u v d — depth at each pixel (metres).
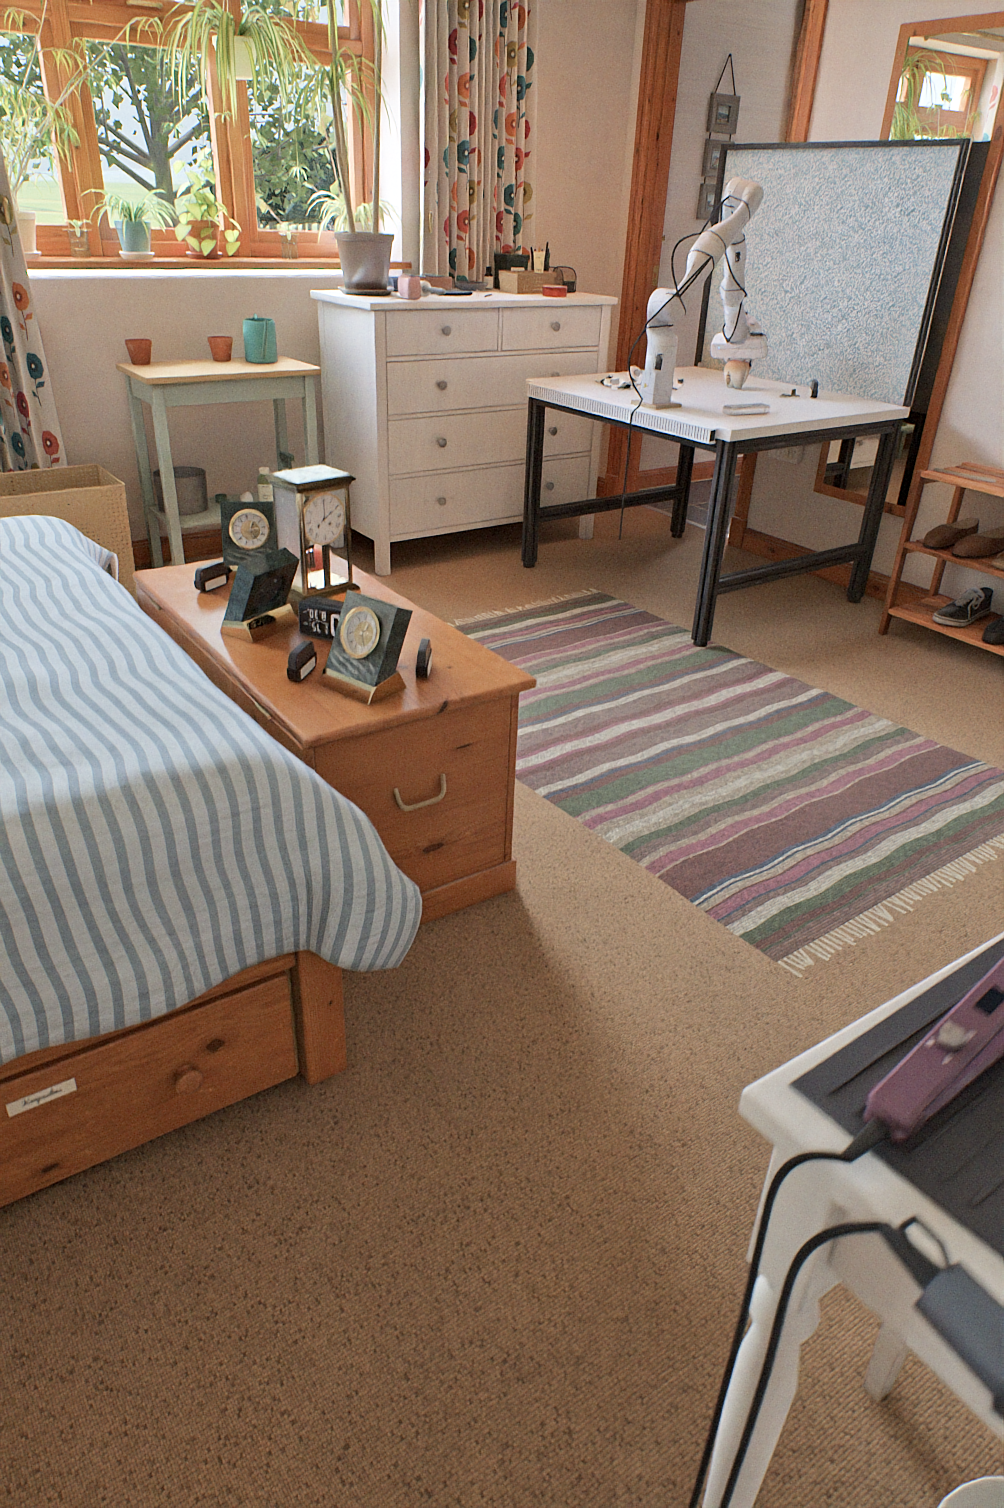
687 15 4.132
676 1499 1.102
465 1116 1.554
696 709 2.845
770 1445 0.793
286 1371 1.208
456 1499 1.095
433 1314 1.276
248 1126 1.523
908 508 3.206
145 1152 1.475
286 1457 1.125
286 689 1.767
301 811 1.335
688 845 2.234
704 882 2.112
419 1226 1.385
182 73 3.268
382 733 1.710
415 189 3.792
